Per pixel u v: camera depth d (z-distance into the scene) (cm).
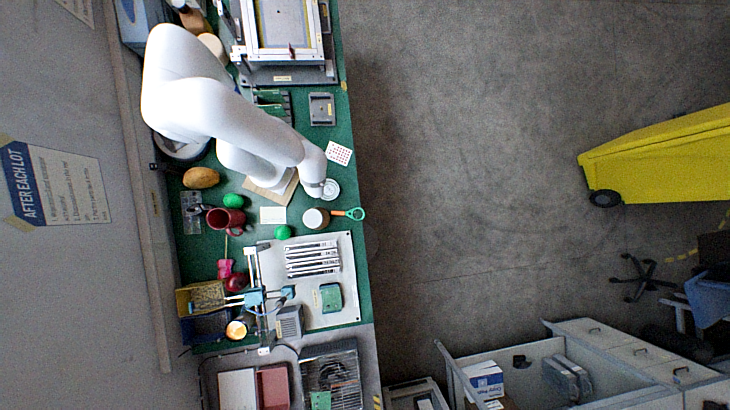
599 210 181.3
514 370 150.7
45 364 39.0
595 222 181.1
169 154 64.9
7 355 35.0
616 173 157.2
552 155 173.5
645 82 184.3
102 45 55.0
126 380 51.7
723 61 195.6
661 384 106.8
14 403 35.1
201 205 62.5
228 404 76.0
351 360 80.7
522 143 169.5
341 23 147.6
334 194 74.6
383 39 151.9
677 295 189.1
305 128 73.6
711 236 198.8
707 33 192.2
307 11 67.4
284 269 72.6
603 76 178.2
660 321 193.8
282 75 70.6
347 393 73.8
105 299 49.3
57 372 40.4
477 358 146.4
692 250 196.6
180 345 65.0
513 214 170.1
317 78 72.2
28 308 37.8
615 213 183.7
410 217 158.3
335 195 74.2
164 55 24.4
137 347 55.1
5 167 36.9
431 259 161.5
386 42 152.3
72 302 43.6
